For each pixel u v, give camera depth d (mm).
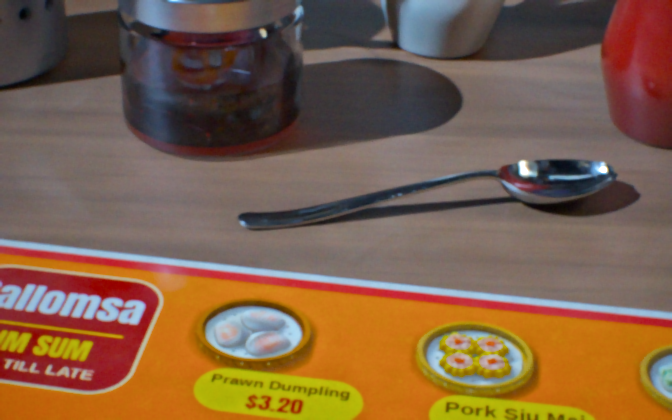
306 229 425
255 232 422
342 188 449
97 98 502
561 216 438
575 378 360
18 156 461
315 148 473
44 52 510
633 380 360
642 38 458
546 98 515
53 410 341
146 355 363
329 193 445
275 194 444
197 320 378
